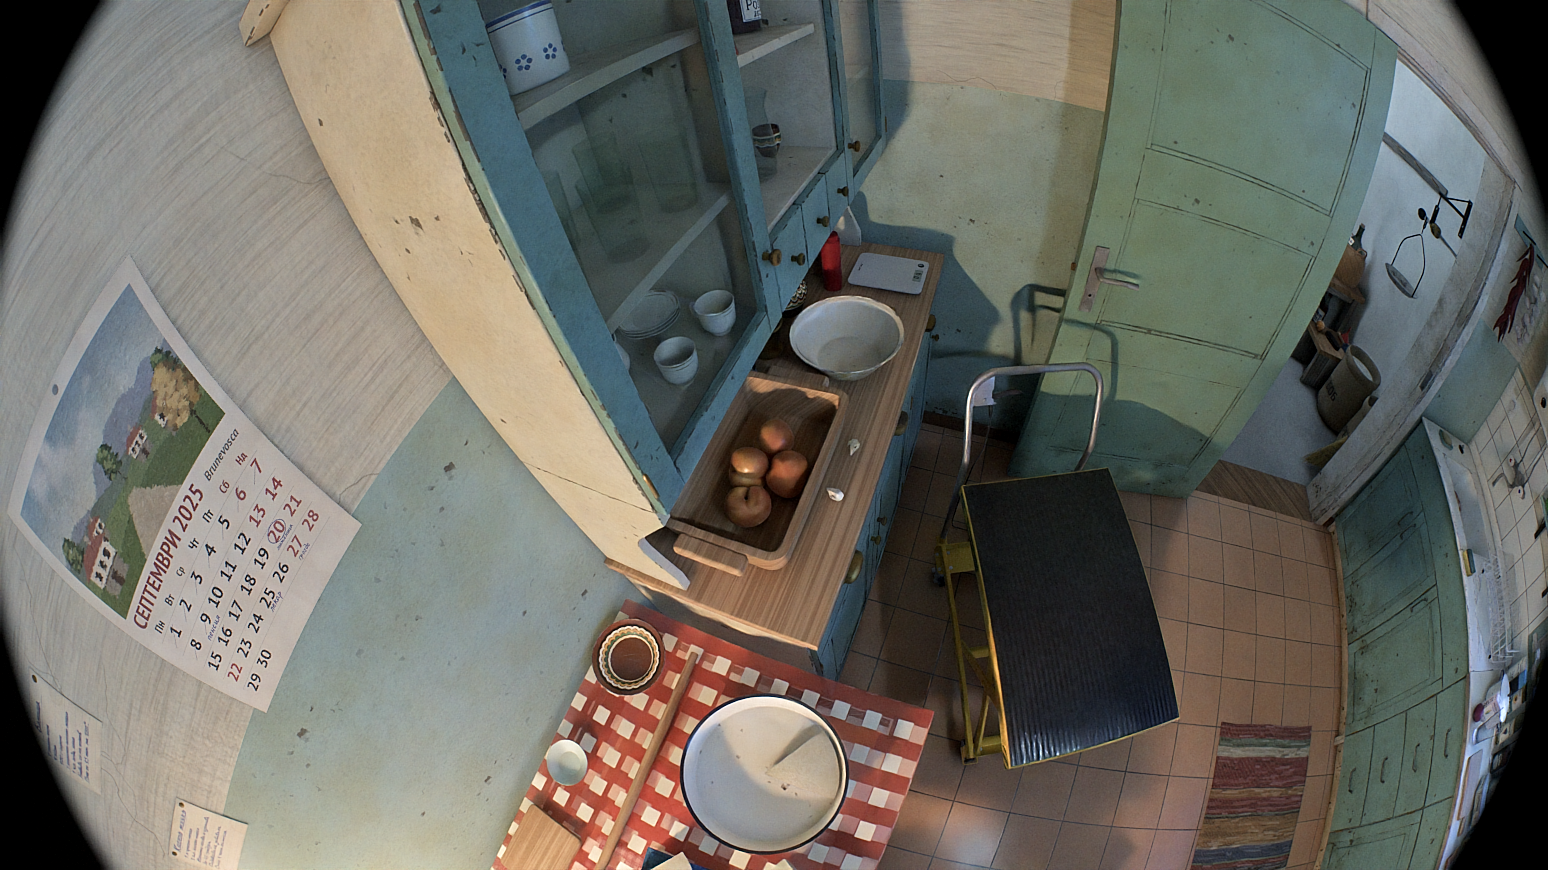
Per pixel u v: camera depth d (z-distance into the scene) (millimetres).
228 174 221
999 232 1381
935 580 1699
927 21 972
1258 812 843
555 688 900
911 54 1064
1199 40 577
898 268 1434
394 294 468
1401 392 858
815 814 742
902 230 1525
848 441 1098
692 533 892
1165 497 1753
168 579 211
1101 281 1110
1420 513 706
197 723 209
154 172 132
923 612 1682
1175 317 1153
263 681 321
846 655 1517
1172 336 1199
